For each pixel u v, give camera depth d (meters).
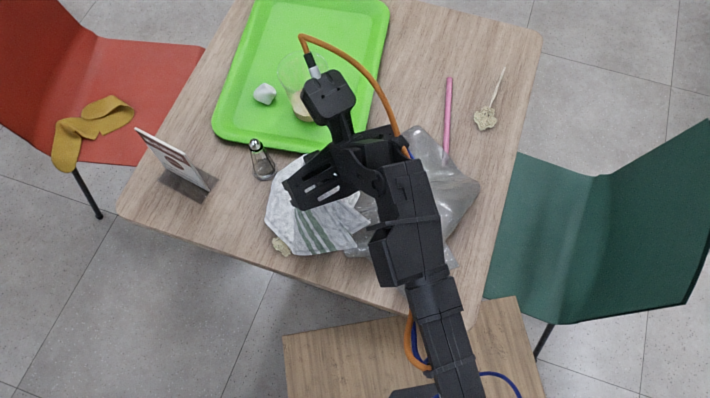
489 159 0.955
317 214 0.720
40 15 1.263
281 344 1.527
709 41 2.015
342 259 0.874
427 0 2.104
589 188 1.235
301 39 0.496
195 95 1.015
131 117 1.332
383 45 1.049
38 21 1.261
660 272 0.892
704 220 0.856
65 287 1.599
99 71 1.398
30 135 1.229
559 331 1.544
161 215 0.907
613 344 1.528
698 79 1.937
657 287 0.871
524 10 2.081
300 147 0.941
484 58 1.055
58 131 1.295
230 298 1.585
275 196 0.875
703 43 2.010
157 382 1.482
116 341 1.531
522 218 1.219
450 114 0.987
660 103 1.891
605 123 1.855
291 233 0.874
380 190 0.467
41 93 1.285
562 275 1.156
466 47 1.067
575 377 1.489
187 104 1.006
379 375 0.907
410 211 0.457
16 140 1.822
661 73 1.949
